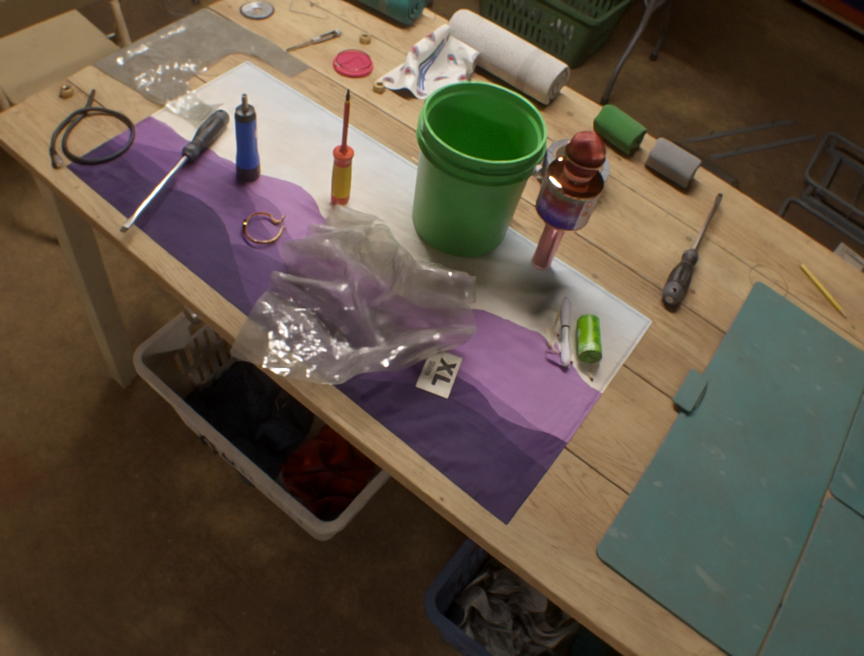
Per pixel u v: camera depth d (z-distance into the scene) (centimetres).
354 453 169.5
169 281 96.9
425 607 129.9
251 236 103.4
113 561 151.3
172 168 109.0
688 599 81.1
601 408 95.3
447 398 92.6
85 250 135.5
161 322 188.5
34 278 190.3
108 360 168.0
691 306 108.2
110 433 168.4
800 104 300.5
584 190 92.3
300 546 160.2
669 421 95.6
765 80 306.9
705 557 84.5
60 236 132.0
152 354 154.1
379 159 116.4
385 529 165.5
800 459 94.6
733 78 302.6
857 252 248.2
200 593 150.6
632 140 123.2
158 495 161.7
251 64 126.6
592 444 91.9
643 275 110.4
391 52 134.5
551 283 106.4
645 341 102.9
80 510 156.5
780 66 317.2
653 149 122.3
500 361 97.2
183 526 158.5
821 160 278.0
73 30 188.4
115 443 167.2
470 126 104.8
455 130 104.9
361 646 149.5
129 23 263.1
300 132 117.6
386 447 87.6
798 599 82.7
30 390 171.2
